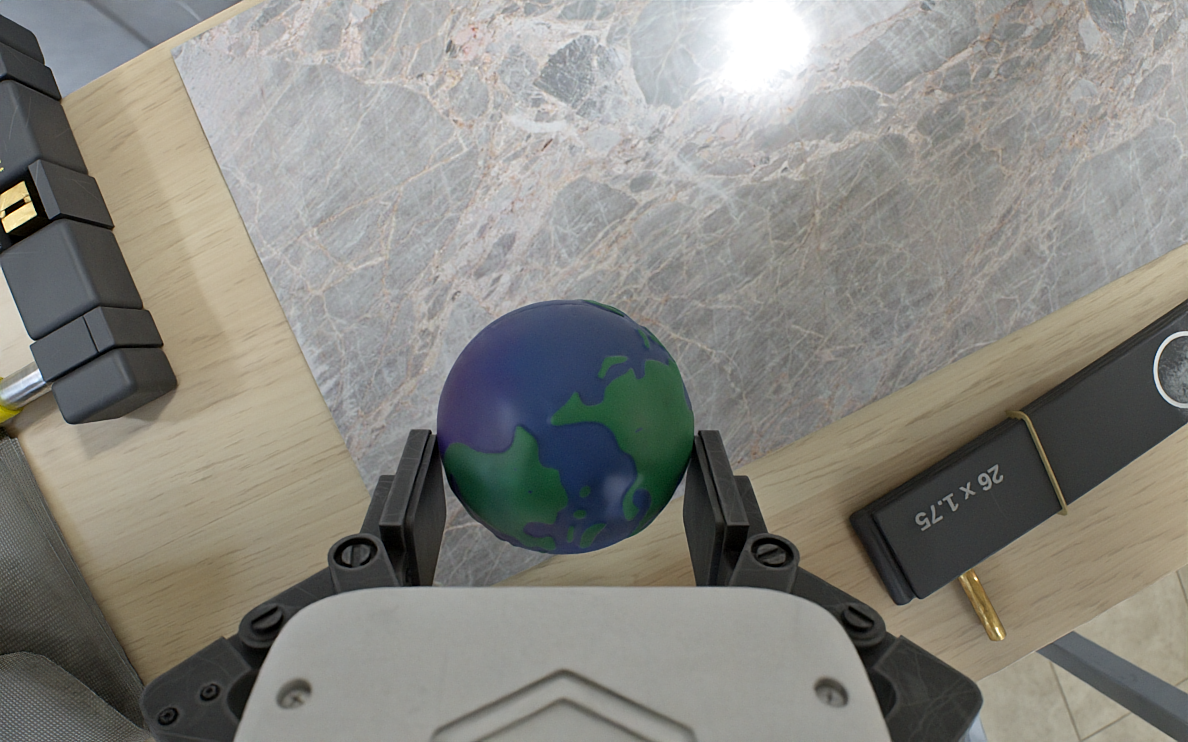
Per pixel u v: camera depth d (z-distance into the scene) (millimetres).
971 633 287
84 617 276
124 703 278
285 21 277
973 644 287
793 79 280
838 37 280
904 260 281
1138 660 1232
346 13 277
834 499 285
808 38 280
